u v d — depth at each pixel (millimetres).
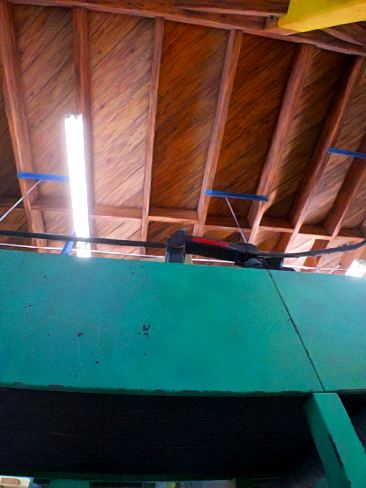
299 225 2957
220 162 2787
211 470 564
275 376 359
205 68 2301
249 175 2876
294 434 459
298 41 2094
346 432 304
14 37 2080
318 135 2652
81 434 423
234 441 462
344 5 969
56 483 665
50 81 2310
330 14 1110
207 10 1709
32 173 2519
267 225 2986
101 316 410
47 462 508
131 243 1831
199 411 383
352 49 1909
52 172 2784
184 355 371
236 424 417
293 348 401
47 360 339
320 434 316
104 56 2229
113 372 338
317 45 2105
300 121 2573
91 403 359
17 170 2498
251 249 868
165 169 2811
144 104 2452
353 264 2701
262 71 2323
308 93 2431
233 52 2031
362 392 355
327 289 529
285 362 379
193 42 2189
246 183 2927
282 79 2362
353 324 456
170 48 2208
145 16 2046
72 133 2047
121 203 3016
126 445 455
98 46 2179
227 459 522
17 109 2283
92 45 2173
